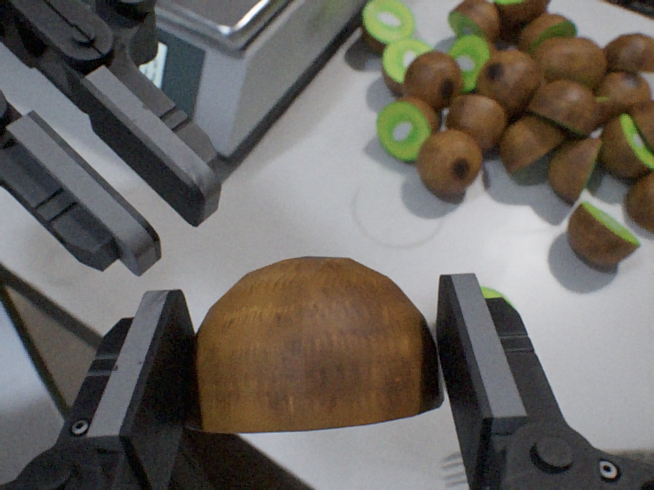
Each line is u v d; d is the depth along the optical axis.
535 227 0.480
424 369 0.109
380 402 0.099
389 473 0.390
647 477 0.079
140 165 0.133
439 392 0.113
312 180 0.506
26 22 0.125
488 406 0.085
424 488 0.385
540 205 0.490
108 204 0.114
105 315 0.448
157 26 0.459
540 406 0.089
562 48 0.500
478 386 0.088
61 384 1.251
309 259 0.119
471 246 0.473
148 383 0.095
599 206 0.489
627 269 0.460
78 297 0.456
